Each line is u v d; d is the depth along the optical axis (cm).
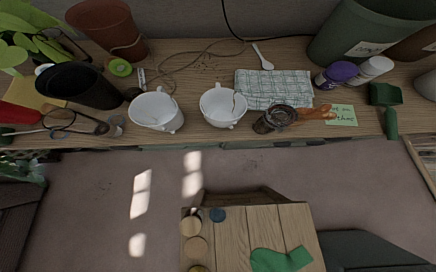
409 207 98.9
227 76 34.4
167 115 29.6
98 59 35.9
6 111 24.3
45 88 23.4
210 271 51.5
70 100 23.3
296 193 101.3
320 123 30.3
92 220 94.0
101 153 109.8
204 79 34.0
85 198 98.6
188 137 28.8
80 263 86.1
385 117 29.5
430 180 101.2
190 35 39.9
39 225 92.7
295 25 38.2
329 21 28.9
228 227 56.4
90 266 85.6
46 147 27.9
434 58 37.3
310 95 29.5
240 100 23.4
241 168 107.0
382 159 110.7
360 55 29.7
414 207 99.0
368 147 114.0
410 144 110.4
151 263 86.4
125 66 31.9
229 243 54.5
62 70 24.9
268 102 29.7
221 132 29.3
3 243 76.8
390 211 97.9
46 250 88.1
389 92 31.8
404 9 28.4
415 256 65.4
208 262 52.4
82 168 105.7
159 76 34.2
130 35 28.7
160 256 87.7
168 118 29.6
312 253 53.7
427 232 93.8
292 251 53.6
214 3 31.8
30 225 88.5
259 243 54.6
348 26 25.8
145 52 35.2
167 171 105.7
